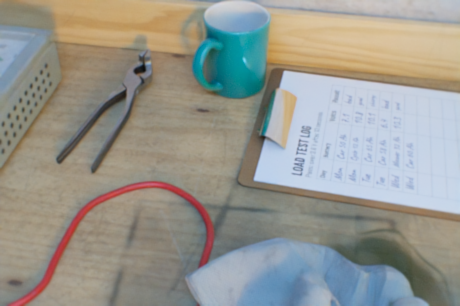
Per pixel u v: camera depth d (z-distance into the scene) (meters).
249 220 0.599
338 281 0.525
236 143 0.686
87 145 0.682
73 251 0.569
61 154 0.655
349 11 0.760
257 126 0.704
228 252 0.569
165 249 0.572
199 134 0.697
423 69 0.774
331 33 0.762
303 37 0.773
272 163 0.654
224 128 0.706
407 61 0.770
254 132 0.696
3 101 0.625
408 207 0.609
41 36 0.707
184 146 0.682
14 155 0.669
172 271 0.553
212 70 0.730
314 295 0.464
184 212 0.607
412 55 0.763
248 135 0.696
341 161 0.657
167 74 0.787
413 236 0.585
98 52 0.826
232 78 0.723
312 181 0.634
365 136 0.689
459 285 0.543
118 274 0.549
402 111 0.723
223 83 0.732
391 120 0.710
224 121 0.715
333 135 0.690
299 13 0.756
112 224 0.595
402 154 0.666
